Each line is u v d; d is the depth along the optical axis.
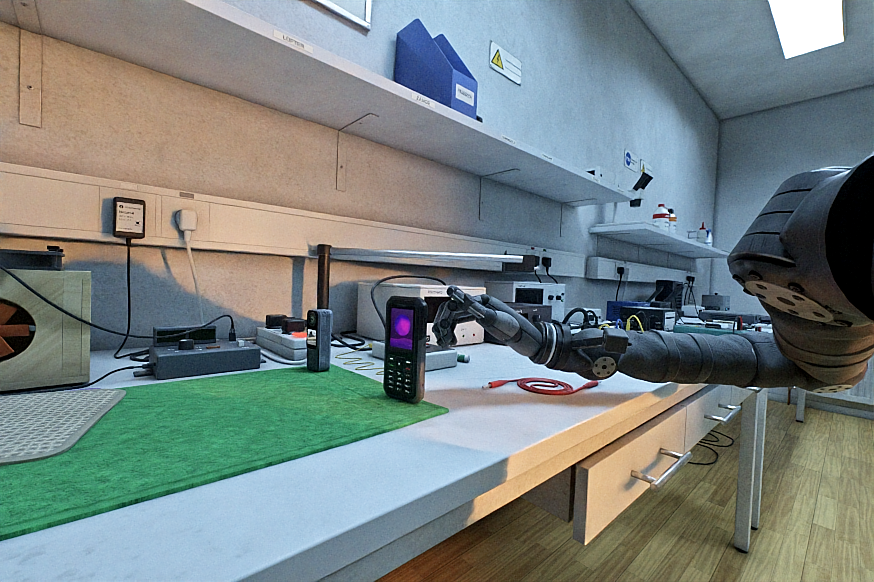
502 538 1.405
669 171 2.813
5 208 0.601
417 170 1.228
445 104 0.976
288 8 0.935
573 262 1.806
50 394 0.438
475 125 0.994
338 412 0.431
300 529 0.235
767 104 3.347
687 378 0.518
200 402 0.446
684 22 2.367
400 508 0.266
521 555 1.321
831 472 2.039
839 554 1.391
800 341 0.410
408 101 0.853
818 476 1.987
